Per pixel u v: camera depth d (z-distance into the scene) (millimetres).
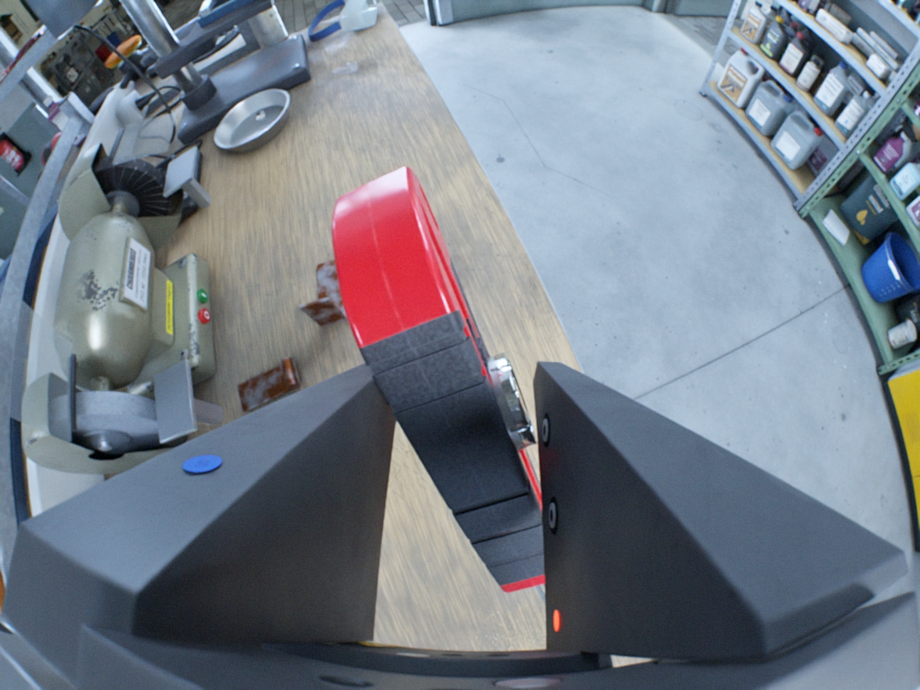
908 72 455
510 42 1873
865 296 1161
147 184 349
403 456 376
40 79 922
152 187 358
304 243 458
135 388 371
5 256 1626
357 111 526
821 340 1231
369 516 77
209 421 334
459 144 484
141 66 688
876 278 1082
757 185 1467
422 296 77
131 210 363
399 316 78
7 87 292
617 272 1384
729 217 1423
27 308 506
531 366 392
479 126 1649
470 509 99
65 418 201
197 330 393
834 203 1308
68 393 190
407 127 503
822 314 1261
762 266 1347
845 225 1269
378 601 336
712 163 1515
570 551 62
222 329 435
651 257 1392
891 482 997
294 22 2292
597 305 1354
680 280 1357
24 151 1164
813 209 1303
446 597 333
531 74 1756
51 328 352
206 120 540
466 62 1826
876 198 1029
